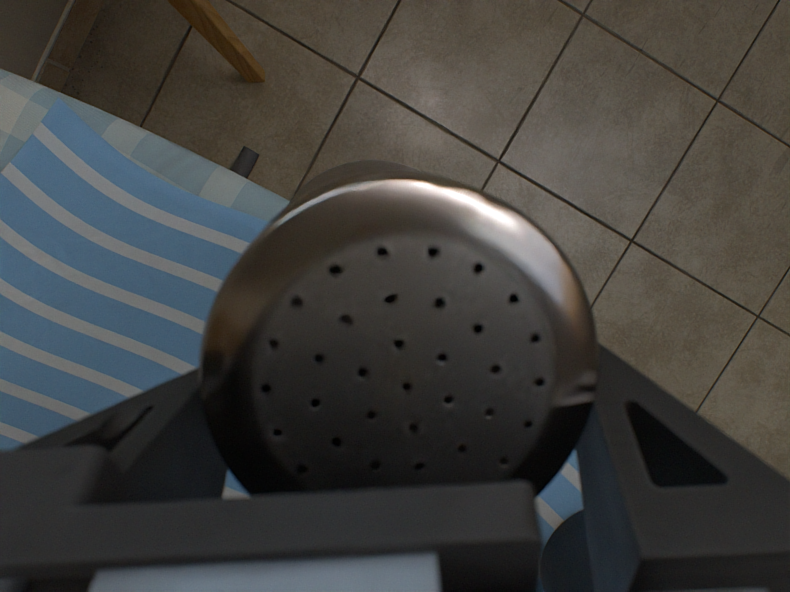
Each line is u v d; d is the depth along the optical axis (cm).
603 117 117.9
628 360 125.1
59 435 10.2
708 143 119.3
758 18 116.2
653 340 124.7
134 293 32.1
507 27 114.9
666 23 115.8
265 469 10.9
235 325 10.2
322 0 113.1
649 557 9.1
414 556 7.1
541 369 10.8
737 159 119.9
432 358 10.5
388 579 6.9
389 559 7.1
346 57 114.6
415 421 10.8
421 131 117.1
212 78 114.4
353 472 11.0
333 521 7.2
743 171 120.3
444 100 116.4
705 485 9.8
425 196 10.0
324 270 10.0
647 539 9.3
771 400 127.4
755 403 127.3
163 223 31.5
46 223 31.3
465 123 117.1
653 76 117.1
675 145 119.1
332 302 10.2
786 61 117.6
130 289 32.0
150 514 7.5
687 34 116.2
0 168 31.1
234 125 115.7
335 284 10.1
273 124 116.0
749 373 126.4
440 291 10.3
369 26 114.0
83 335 32.3
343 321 21.6
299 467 13.2
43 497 7.8
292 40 114.0
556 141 118.3
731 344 125.4
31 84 31.3
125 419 11.0
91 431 10.3
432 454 11.0
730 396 126.9
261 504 7.5
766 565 9.3
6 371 32.4
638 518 9.5
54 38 104.6
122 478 8.8
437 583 6.9
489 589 7.8
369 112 116.3
